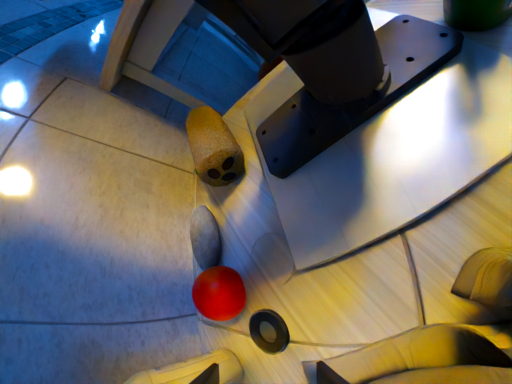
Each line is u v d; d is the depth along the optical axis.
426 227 0.071
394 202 0.082
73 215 0.141
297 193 0.133
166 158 0.283
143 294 0.173
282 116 0.151
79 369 0.075
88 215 0.157
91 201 0.165
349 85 0.082
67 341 0.082
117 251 0.171
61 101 0.149
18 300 0.062
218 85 0.543
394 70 0.081
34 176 0.110
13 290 0.062
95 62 0.206
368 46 0.060
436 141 0.067
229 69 0.696
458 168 0.056
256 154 0.195
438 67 0.062
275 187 0.151
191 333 0.191
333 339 0.090
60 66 0.147
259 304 0.143
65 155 0.148
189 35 0.554
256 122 0.194
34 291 0.078
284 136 0.143
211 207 0.239
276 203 0.146
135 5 0.116
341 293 0.098
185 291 0.217
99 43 0.217
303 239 0.120
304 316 0.111
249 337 0.139
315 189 0.123
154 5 0.140
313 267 0.118
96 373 0.084
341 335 0.087
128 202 0.206
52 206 0.122
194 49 0.530
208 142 0.173
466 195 0.056
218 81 0.557
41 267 0.093
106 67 0.178
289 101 0.149
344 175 0.109
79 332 0.096
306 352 0.098
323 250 0.107
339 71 0.074
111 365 0.100
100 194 0.177
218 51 0.708
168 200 0.258
